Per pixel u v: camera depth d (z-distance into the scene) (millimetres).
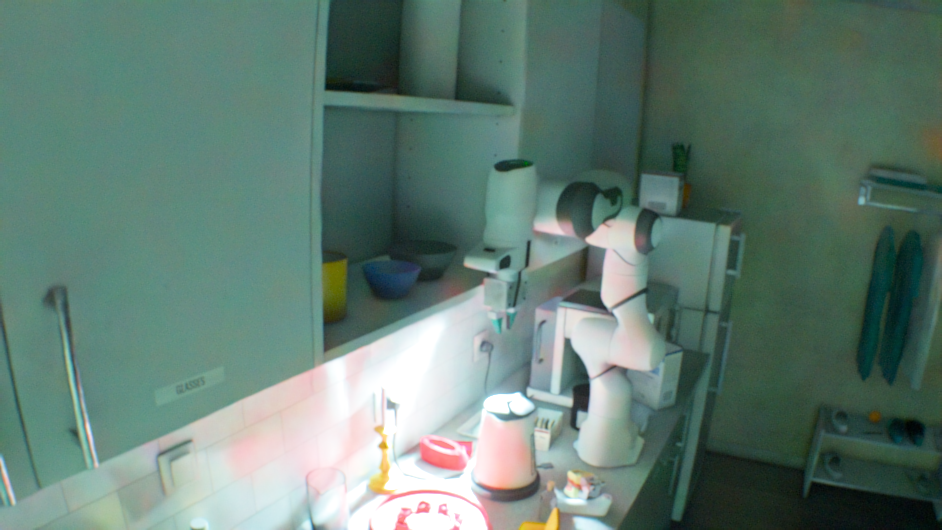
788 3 2914
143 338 555
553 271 2469
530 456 1490
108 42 462
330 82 878
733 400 3459
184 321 602
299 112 708
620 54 1786
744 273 3307
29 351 438
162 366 581
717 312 2579
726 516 2901
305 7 679
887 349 2753
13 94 389
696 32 3161
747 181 3207
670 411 2012
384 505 1409
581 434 1722
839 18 2814
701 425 2709
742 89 3121
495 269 1026
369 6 1211
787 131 3062
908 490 2819
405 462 1616
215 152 606
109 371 521
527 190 1049
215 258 630
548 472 1616
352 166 1264
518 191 1041
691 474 2753
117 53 474
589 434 1677
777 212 3167
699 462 3036
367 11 1209
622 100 1865
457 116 1307
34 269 436
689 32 3177
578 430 1848
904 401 3016
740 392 3433
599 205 1086
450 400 1862
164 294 574
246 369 694
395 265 1145
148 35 500
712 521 2861
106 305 511
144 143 524
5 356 415
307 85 711
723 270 2510
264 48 637
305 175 737
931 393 2939
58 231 454
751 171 3187
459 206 1346
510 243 1059
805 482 3129
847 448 3203
